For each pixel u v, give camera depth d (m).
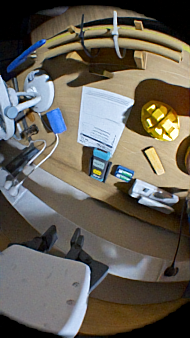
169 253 0.249
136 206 0.397
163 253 0.259
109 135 0.291
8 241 0.254
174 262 0.146
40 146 0.555
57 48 0.089
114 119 0.246
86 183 0.472
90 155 0.397
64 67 0.183
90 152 0.385
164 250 0.267
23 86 0.285
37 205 0.309
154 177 0.299
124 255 0.211
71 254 0.086
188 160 0.174
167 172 0.256
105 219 0.394
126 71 0.138
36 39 0.114
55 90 0.256
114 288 0.187
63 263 0.065
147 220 0.350
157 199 0.321
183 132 0.157
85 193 0.452
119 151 0.313
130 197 0.427
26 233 0.326
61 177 0.490
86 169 0.475
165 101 0.141
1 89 0.110
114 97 0.202
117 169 0.356
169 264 0.149
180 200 0.282
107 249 0.227
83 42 0.070
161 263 0.167
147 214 0.368
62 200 0.446
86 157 0.417
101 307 0.092
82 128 0.323
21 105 0.156
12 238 0.297
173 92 0.114
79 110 0.279
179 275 0.099
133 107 0.197
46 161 0.560
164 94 0.131
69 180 0.480
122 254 0.214
